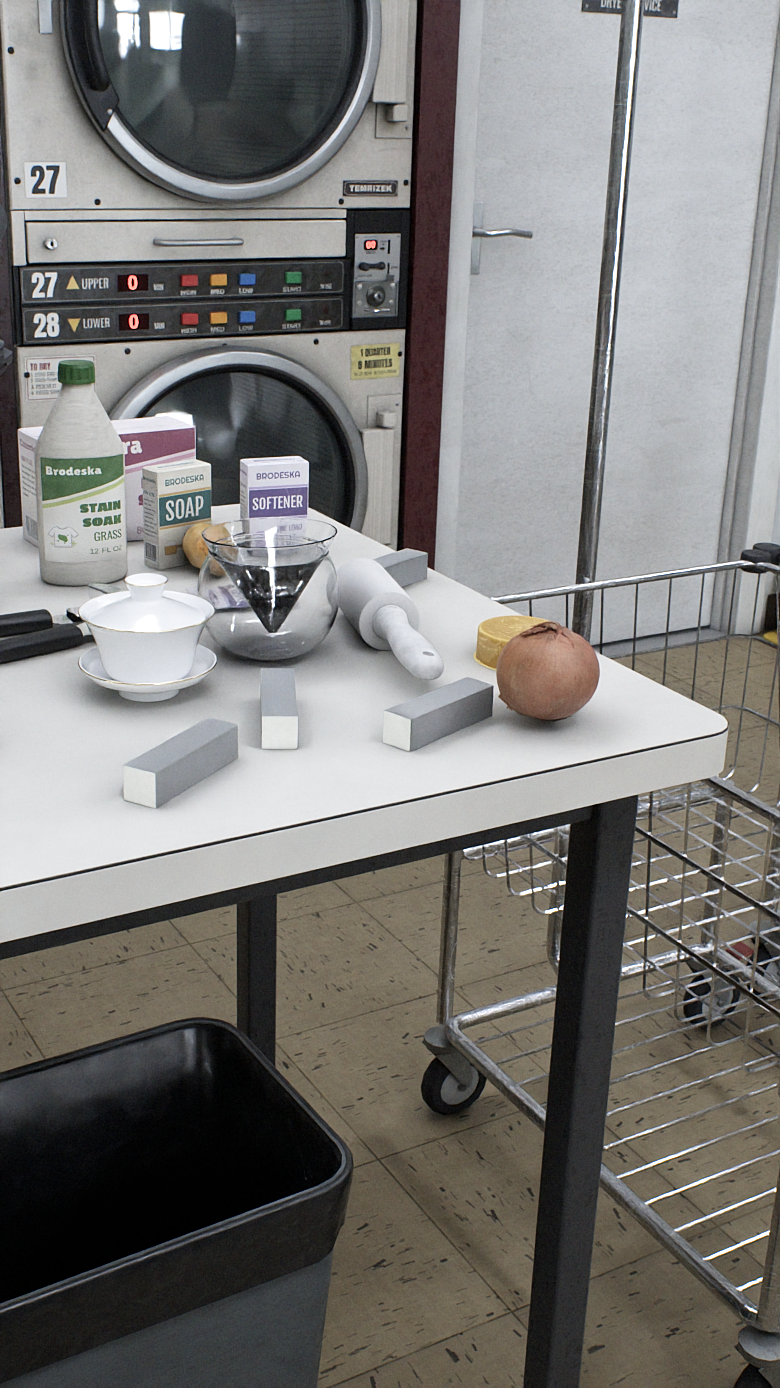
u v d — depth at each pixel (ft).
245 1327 4.195
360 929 8.403
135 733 3.637
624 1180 6.524
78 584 4.674
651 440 12.430
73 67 8.779
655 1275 6.003
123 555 4.720
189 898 3.145
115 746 3.562
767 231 12.189
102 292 9.456
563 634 3.676
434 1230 6.198
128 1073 4.764
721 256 12.173
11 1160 4.625
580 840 3.982
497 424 11.631
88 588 4.352
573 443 12.047
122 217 9.372
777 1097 7.108
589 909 3.997
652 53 11.243
